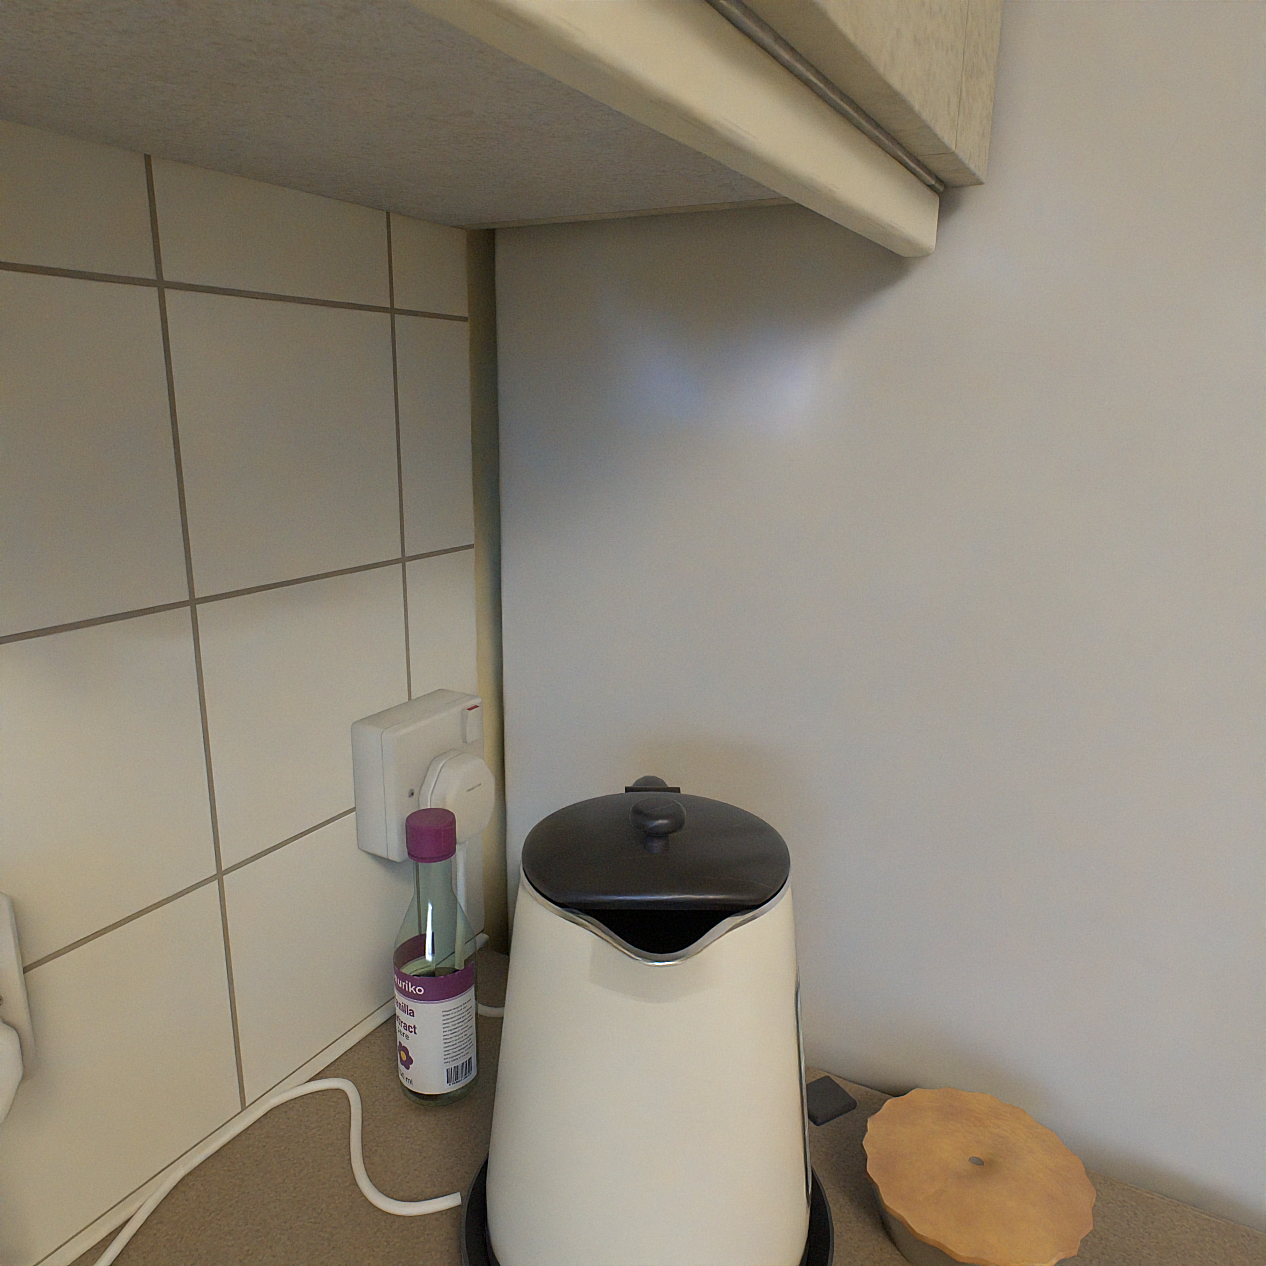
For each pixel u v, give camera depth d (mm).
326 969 590
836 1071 615
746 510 565
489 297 651
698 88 242
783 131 292
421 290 582
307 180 468
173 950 491
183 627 471
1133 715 485
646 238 561
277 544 514
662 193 484
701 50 241
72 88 328
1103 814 502
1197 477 449
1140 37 425
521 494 643
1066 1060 539
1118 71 432
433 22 263
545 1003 386
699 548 586
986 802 531
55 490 408
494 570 697
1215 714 466
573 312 595
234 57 294
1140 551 468
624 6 209
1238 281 426
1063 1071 541
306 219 502
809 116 309
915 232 436
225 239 462
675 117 243
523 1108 401
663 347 570
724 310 547
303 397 515
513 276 611
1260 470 437
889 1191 465
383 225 549
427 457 607
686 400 570
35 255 388
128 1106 480
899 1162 479
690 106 241
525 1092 399
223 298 465
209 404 467
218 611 487
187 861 491
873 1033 596
